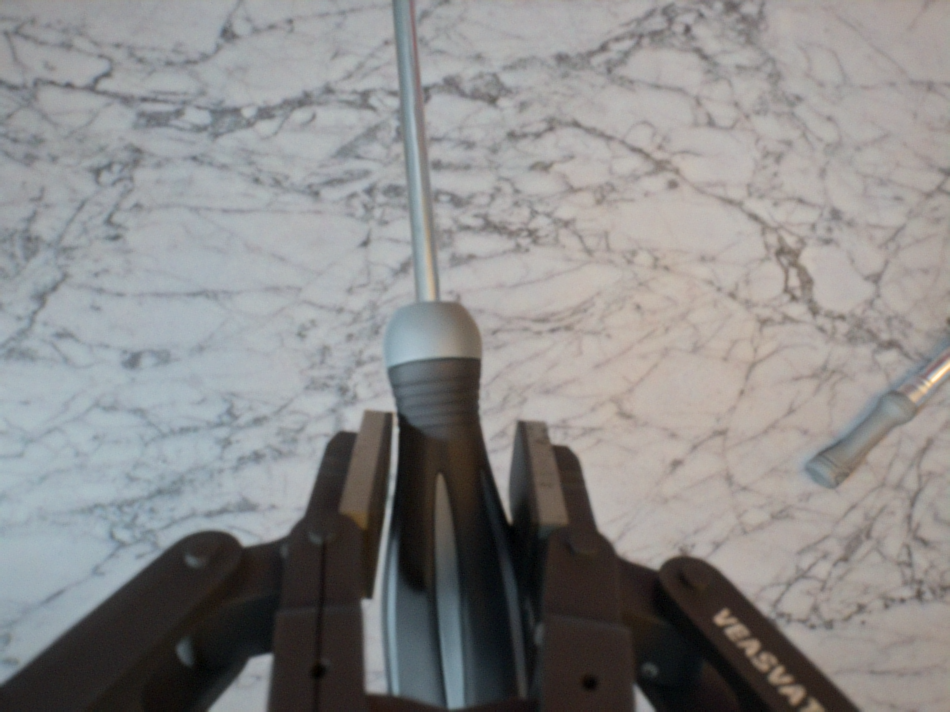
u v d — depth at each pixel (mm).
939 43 513
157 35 464
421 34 479
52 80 457
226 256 466
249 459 467
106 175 460
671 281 493
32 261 455
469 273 481
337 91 474
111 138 460
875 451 506
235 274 467
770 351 499
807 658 100
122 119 461
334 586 104
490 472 151
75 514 456
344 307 473
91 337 458
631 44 492
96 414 458
